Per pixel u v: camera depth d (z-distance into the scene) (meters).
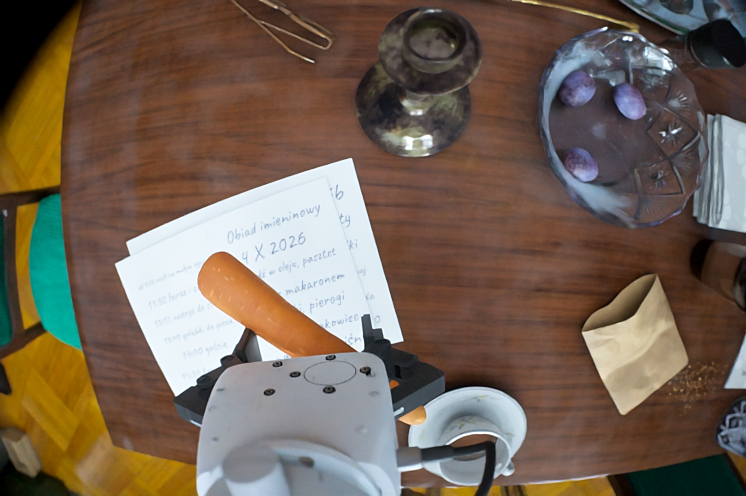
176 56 0.334
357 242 0.423
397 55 0.186
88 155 0.361
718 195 0.369
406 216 0.416
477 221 0.421
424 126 0.360
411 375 0.244
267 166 0.390
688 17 0.325
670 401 0.524
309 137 0.382
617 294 0.458
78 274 0.413
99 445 1.446
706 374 0.513
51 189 0.667
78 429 1.414
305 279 0.432
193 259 0.417
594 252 0.438
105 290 0.423
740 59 0.224
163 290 0.427
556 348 0.478
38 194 0.636
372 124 0.369
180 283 0.425
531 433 0.522
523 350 0.477
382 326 0.457
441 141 0.381
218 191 0.395
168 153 0.374
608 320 0.465
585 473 0.560
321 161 0.392
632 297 0.459
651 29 0.340
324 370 0.213
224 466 0.106
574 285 0.451
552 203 0.417
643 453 0.558
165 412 0.489
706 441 0.568
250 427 0.165
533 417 0.513
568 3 0.334
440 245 0.429
